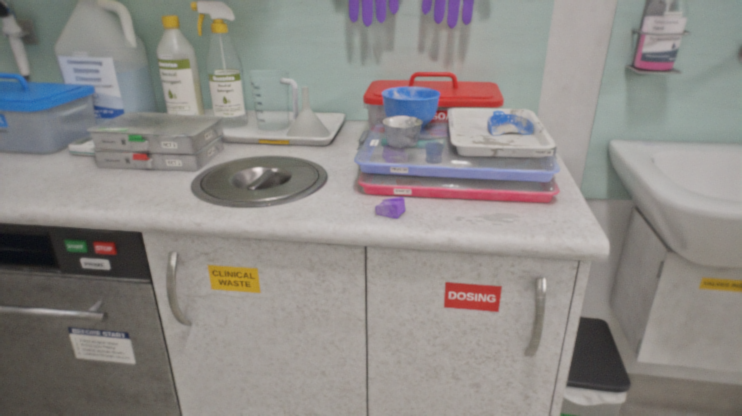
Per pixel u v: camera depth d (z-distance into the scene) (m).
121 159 0.988
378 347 0.883
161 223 0.811
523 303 0.804
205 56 1.287
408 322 0.851
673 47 1.060
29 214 0.839
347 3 1.186
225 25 1.161
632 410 1.570
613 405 1.192
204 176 0.952
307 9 1.204
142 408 1.036
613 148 1.195
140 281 0.891
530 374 0.862
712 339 1.176
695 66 1.145
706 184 1.163
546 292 0.790
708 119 1.188
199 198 0.865
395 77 1.244
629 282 1.299
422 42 1.200
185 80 1.196
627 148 1.170
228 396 0.986
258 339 0.913
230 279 0.863
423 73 1.112
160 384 1.000
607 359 1.242
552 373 0.855
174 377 0.998
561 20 1.146
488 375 0.876
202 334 0.926
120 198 0.871
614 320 1.460
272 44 1.251
